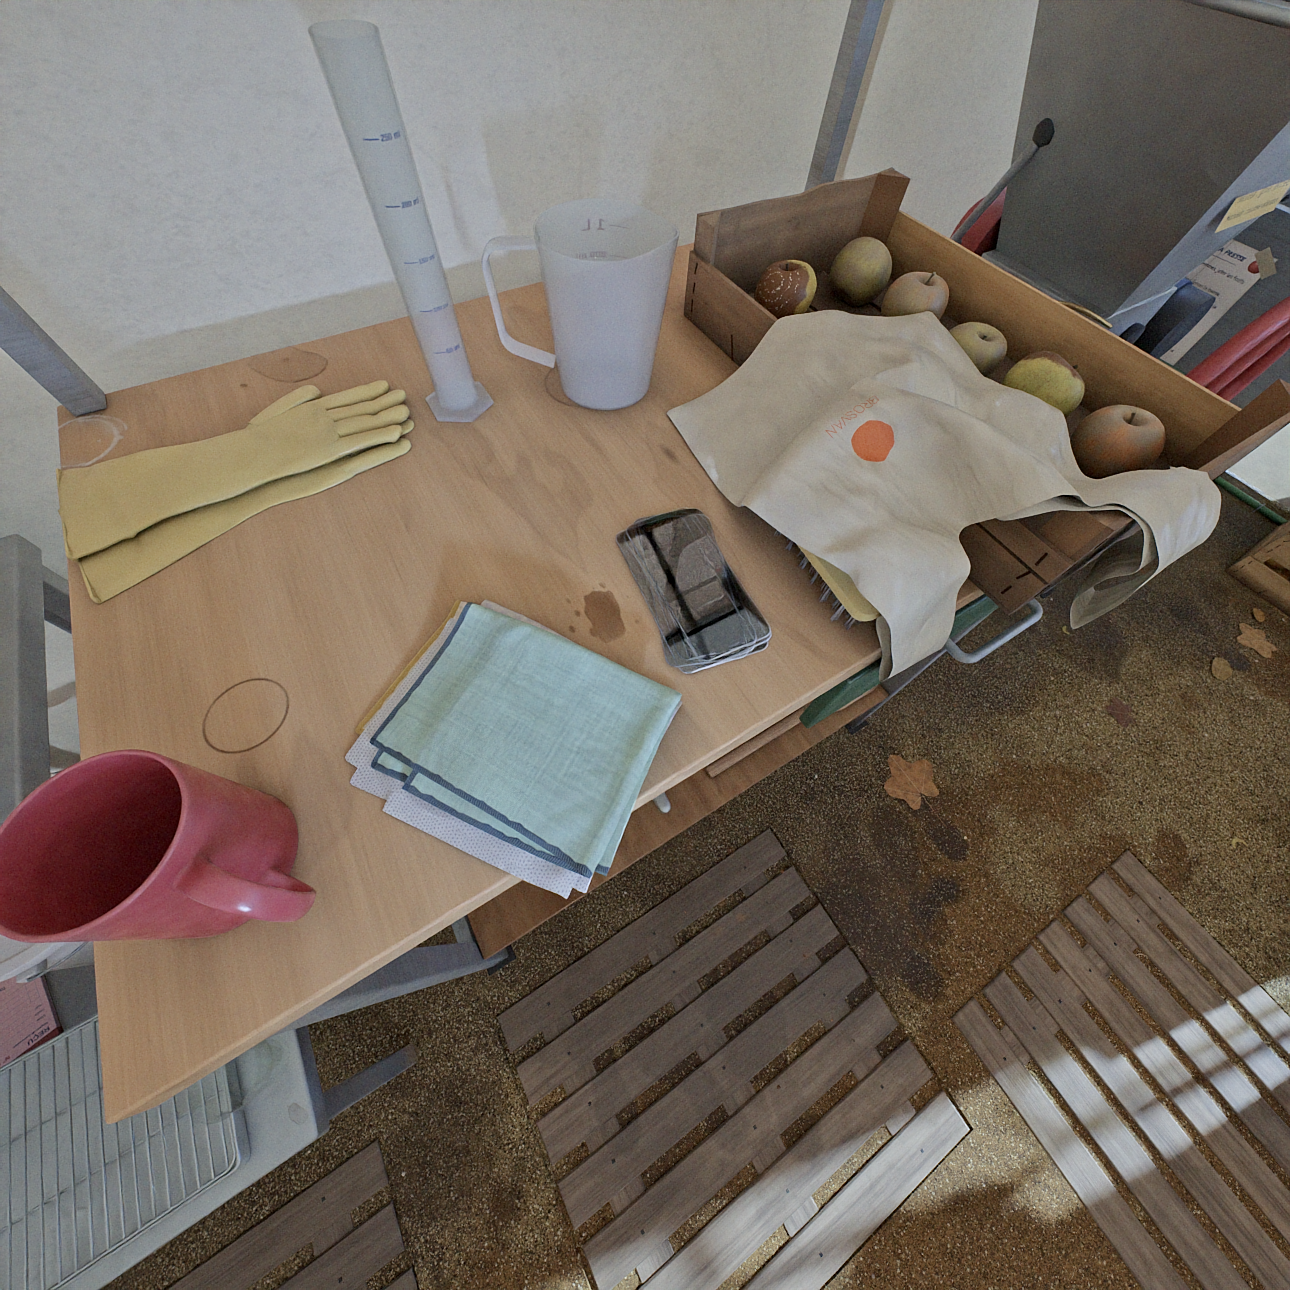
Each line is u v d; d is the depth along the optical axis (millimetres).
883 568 349
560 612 415
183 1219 554
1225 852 1160
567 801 325
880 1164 879
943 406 360
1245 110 541
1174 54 559
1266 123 534
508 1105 897
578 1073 926
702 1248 821
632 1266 809
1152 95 593
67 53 442
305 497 465
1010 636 529
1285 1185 892
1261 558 1496
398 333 595
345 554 435
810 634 414
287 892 257
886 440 381
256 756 348
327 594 414
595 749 342
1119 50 593
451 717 350
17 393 585
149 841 303
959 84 916
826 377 468
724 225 571
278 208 581
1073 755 1260
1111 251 725
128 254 548
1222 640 1448
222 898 235
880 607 349
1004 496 345
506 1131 880
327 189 590
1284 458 1687
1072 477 436
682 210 829
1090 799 1208
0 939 654
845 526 367
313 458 469
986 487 353
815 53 755
